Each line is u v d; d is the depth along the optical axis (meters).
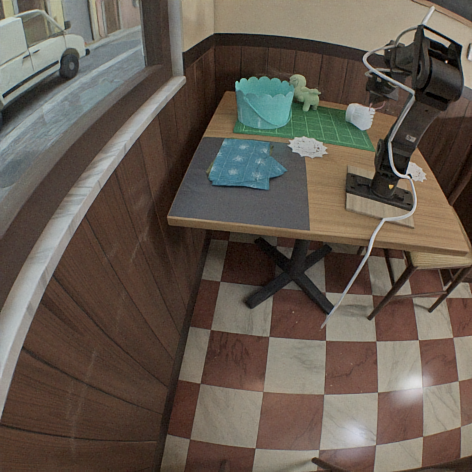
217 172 0.673
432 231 0.583
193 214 0.604
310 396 0.987
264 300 1.268
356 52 0.895
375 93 0.677
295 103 1.003
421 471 0.228
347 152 0.784
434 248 0.556
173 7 0.558
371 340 1.136
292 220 0.595
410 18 0.702
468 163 1.114
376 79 0.623
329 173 0.709
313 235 0.583
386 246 0.576
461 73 0.285
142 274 0.636
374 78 0.623
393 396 0.945
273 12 0.828
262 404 0.972
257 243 1.465
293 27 0.867
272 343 1.150
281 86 0.870
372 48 0.862
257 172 0.672
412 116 0.422
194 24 0.686
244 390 1.012
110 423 0.449
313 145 0.792
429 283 1.323
